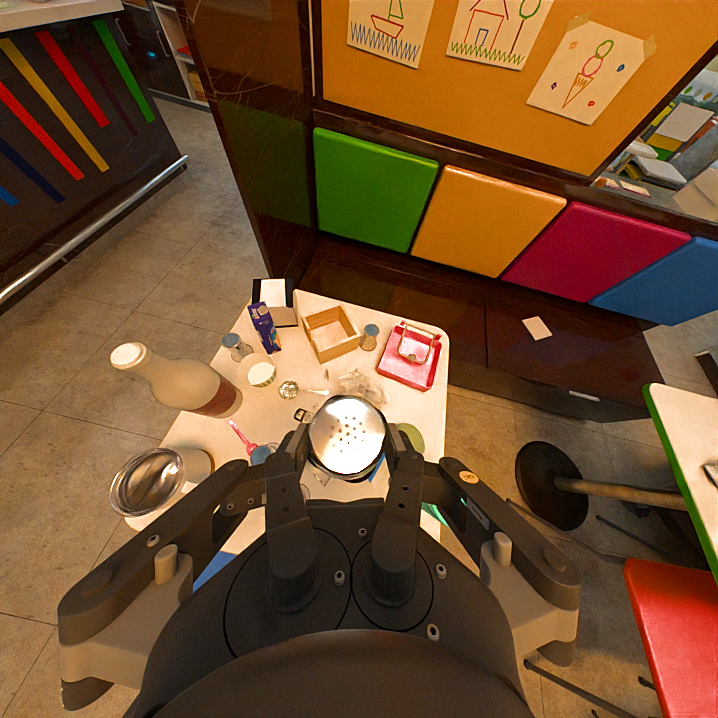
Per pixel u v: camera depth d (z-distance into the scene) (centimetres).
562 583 6.1
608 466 131.8
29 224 114.3
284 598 5.4
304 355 58.6
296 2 54.1
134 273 145.5
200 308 140.8
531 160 76.4
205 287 148.3
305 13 58.6
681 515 106.5
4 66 96.3
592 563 108.6
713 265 85.4
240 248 168.2
